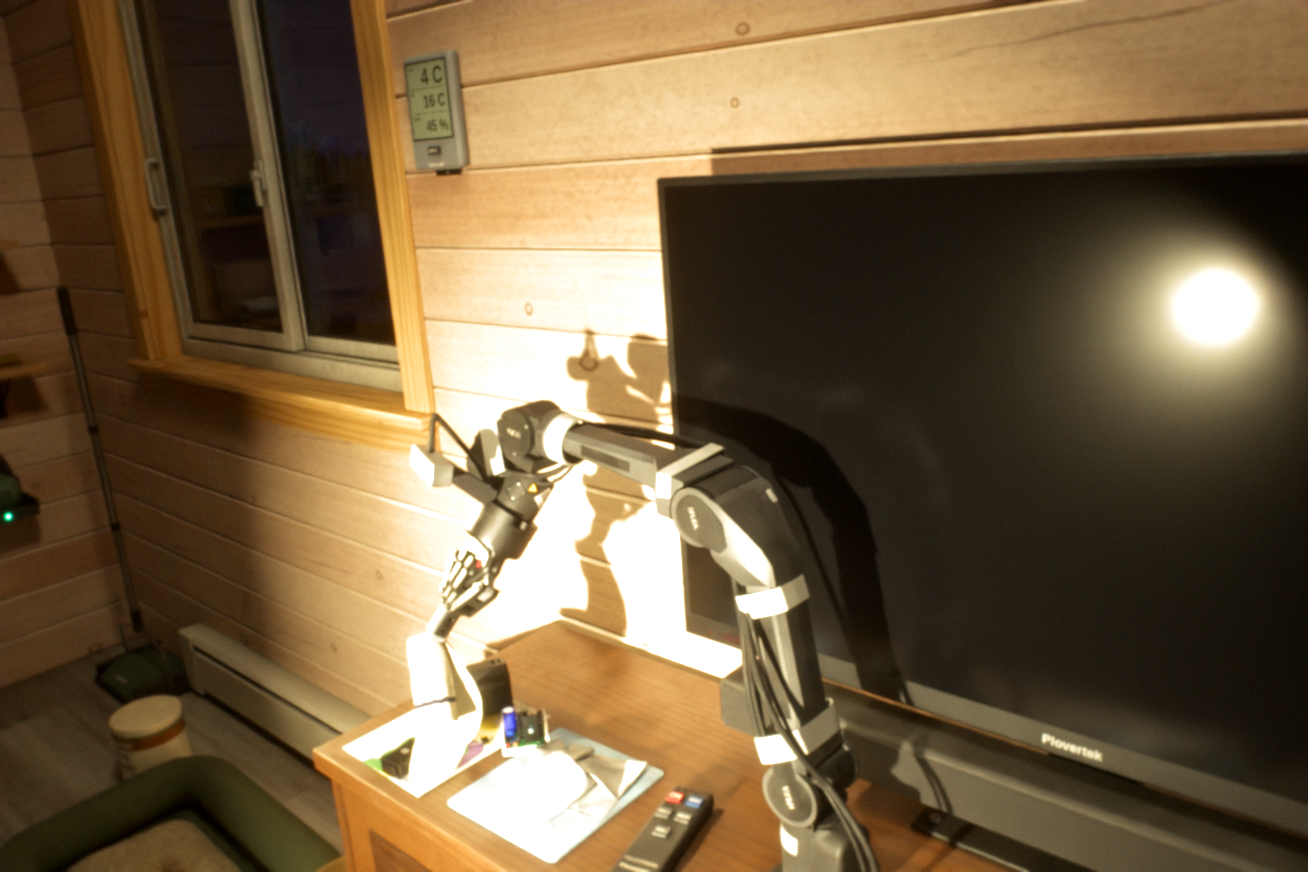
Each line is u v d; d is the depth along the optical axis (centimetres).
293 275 213.9
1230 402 78.8
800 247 101.5
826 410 104.4
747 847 107.2
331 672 226.6
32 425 278.2
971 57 98.2
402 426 173.3
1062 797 94.4
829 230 98.8
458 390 168.3
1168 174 77.7
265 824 192.3
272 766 235.4
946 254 91.4
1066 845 94.2
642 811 114.3
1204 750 87.0
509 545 114.1
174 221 238.9
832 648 111.8
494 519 113.7
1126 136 90.8
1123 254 81.3
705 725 130.6
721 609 121.6
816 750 95.5
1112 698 91.4
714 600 122.0
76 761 242.6
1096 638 91.0
